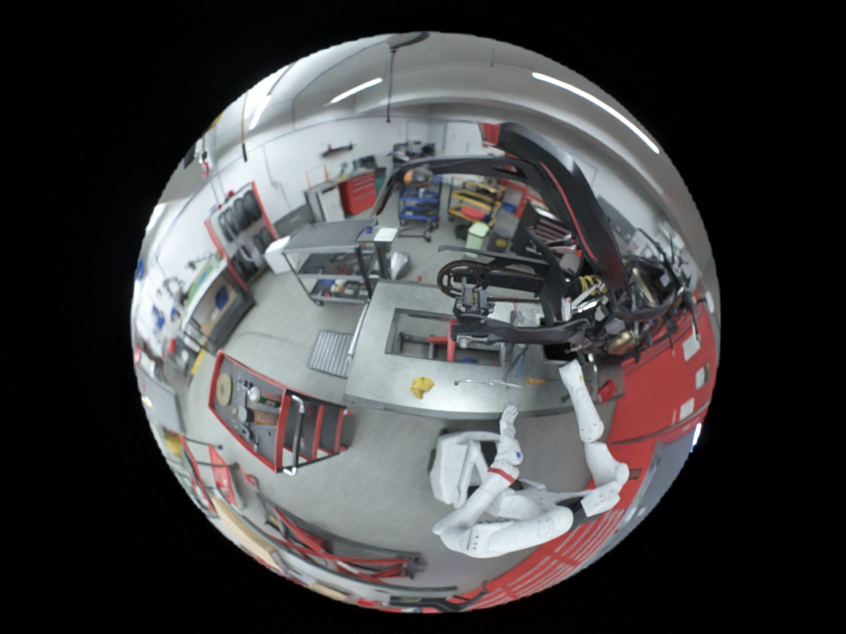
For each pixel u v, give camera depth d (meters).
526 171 0.218
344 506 0.801
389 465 1.094
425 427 1.286
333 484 0.917
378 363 0.851
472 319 0.581
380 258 1.129
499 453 0.538
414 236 2.405
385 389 0.788
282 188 1.592
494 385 0.818
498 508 0.329
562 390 0.793
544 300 0.630
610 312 0.370
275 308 1.775
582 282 0.458
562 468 0.977
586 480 0.784
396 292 1.077
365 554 0.419
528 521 0.137
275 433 0.464
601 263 0.258
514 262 0.628
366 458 1.106
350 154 2.195
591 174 1.476
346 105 1.028
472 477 0.818
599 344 0.508
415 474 1.065
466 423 1.310
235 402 0.473
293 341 1.578
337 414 1.109
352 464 1.059
